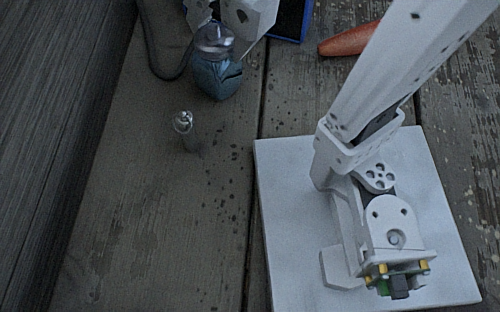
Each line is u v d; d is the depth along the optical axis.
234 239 0.362
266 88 0.442
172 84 0.444
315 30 0.481
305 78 0.447
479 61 0.457
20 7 0.321
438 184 0.369
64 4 0.386
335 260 0.322
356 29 0.440
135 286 0.343
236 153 0.403
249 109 0.428
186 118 0.357
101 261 0.353
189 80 0.447
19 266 0.346
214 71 0.386
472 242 0.359
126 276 0.347
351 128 0.236
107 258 0.354
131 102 0.433
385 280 0.269
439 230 0.348
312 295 0.324
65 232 0.422
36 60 0.348
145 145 0.408
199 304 0.336
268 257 0.338
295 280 0.329
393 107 0.249
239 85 0.433
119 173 0.393
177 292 0.340
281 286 0.327
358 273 0.289
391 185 0.286
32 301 0.370
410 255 0.258
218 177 0.391
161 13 0.496
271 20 0.325
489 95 0.435
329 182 0.324
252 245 0.360
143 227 0.367
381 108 0.219
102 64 0.481
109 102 0.510
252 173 0.394
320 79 0.446
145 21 0.480
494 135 0.411
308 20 0.452
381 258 0.258
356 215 0.300
